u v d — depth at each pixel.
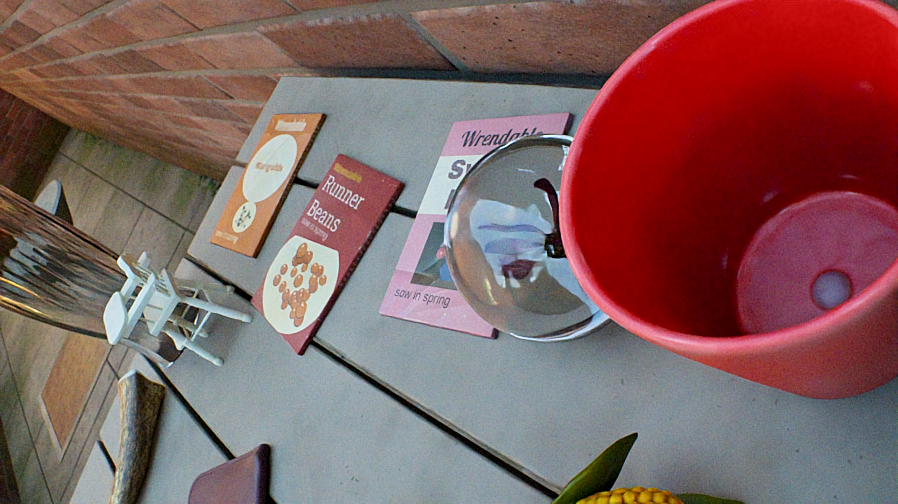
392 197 0.423
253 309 0.486
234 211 0.561
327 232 0.454
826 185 0.238
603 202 0.209
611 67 0.360
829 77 0.194
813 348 0.146
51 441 2.756
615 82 0.206
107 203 3.488
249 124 1.079
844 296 0.220
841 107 0.202
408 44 0.462
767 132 0.225
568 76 0.400
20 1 0.964
